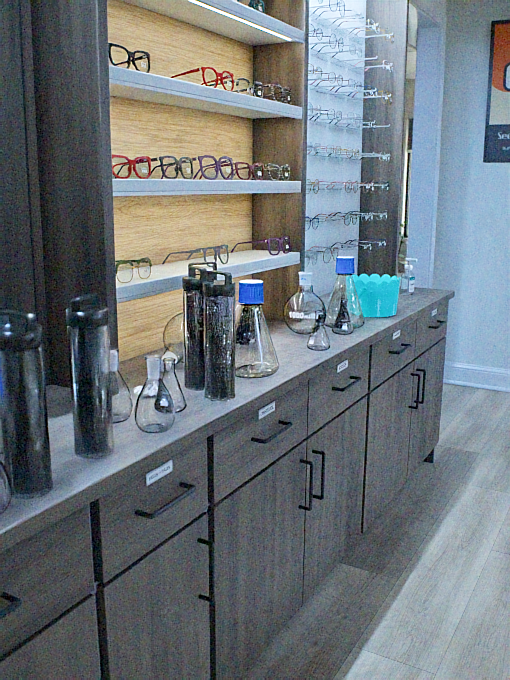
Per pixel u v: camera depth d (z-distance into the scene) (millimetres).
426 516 2574
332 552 2005
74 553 1021
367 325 2158
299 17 1983
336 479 1960
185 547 1293
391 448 2406
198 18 1727
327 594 2079
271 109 1872
